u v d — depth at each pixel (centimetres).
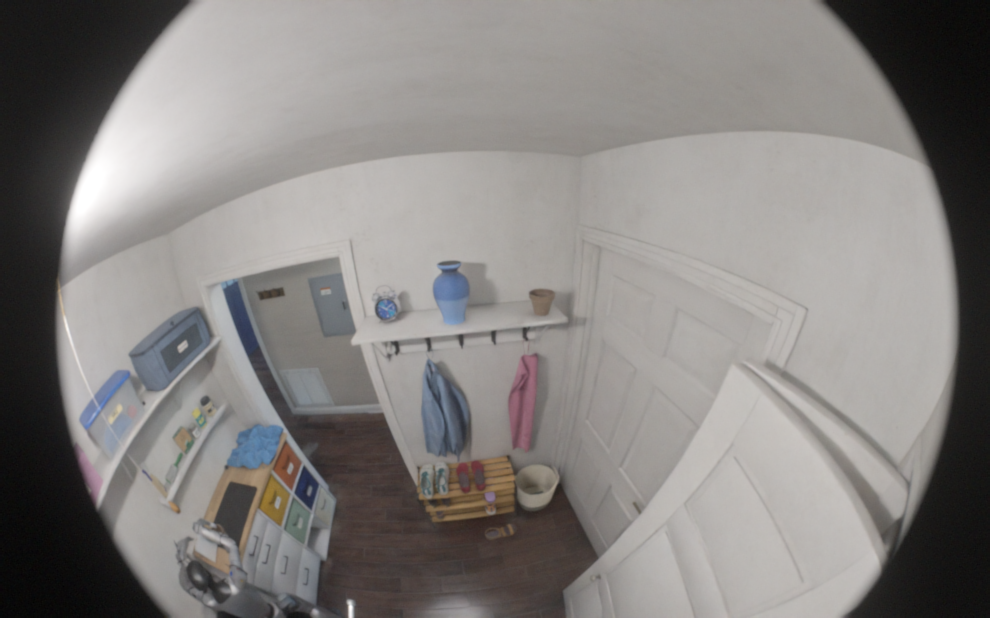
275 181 75.9
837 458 14.4
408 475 213.5
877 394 12.2
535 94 39.2
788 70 8.5
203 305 89.4
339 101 30.5
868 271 14.5
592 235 107.8
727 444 31.5
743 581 16.7
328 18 9.9
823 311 25.2
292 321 220.2
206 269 83.1
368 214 99.5
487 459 178.4
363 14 11.3
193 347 74.1
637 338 103.7
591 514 152.9
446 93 37.1
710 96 24.9
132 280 38.5
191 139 15.3
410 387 141.3
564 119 54.1
